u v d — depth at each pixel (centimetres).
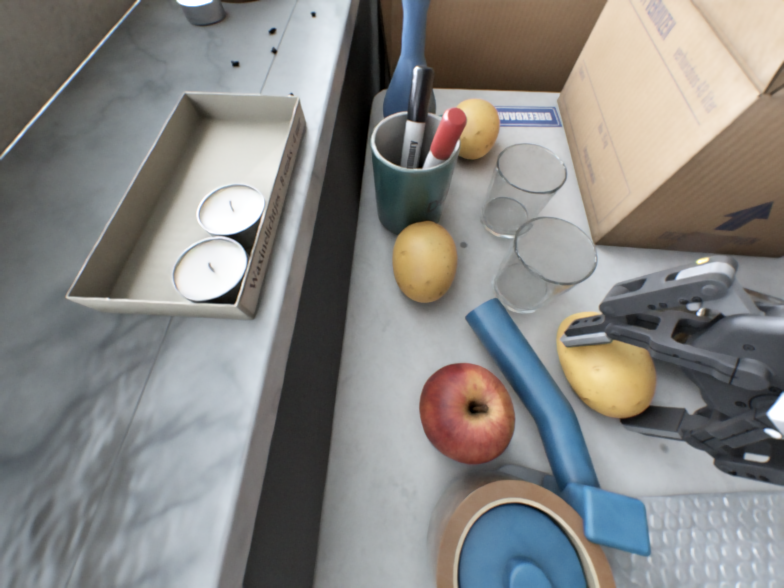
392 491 22.6
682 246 31.1
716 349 15.4
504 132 40.4
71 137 22.0
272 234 17.5
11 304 16.2
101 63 26.2
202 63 26.3
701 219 27.4
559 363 26.8
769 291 30.0
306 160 21.1
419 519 21.8
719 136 20.3
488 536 17.4
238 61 26.4
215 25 29.1
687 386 26.0
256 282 15.8
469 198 35.2
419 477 23.0
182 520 12.1
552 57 46.3
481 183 36.3
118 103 23.8
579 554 17.2
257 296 16.0
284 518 35.6
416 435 24.2
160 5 30.8
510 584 15.7
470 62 47.4
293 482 38.4
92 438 13.4
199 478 12.7
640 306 17.0
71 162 20.9
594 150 33.3
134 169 20.6
